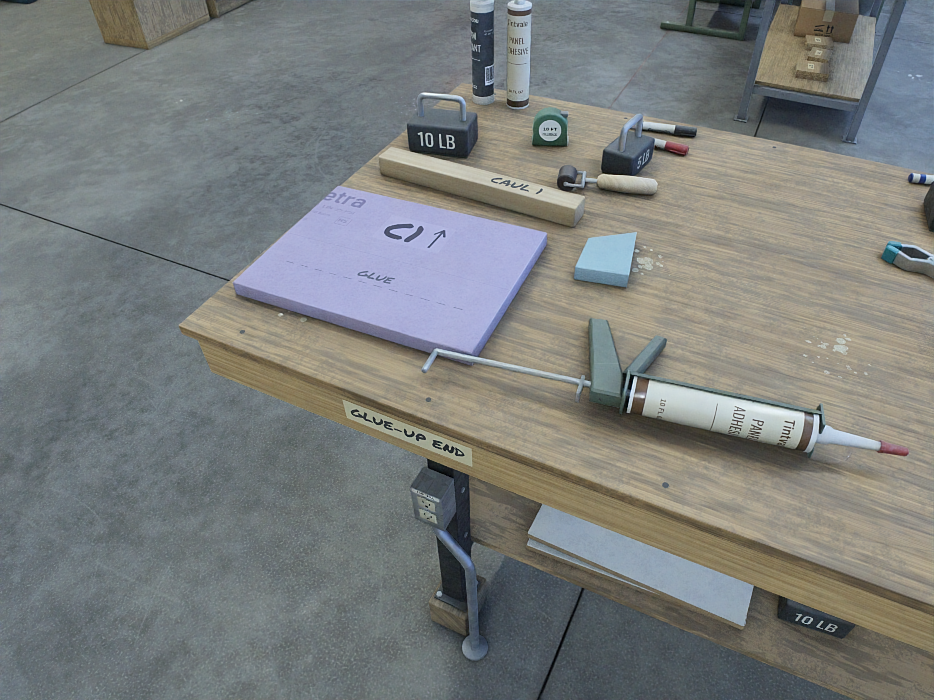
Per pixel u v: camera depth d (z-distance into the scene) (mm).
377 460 1891
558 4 4695
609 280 1006
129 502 1807
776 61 3384
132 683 1461
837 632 1197
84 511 1788
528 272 1032
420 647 1511
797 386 856
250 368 982
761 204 1163
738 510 728
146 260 2610
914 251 1031
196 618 1569
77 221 2833
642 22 4395
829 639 1211
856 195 1179
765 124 3303
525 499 1452
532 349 917
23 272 2581
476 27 1359
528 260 1020
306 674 1472
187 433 1977
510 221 1141
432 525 1174
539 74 3798
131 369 2176
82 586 1630
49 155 3286
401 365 902
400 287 981
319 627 1549
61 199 2971
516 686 1444
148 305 2410
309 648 1514
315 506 1787
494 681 1453
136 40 4300
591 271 1004
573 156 1298
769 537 703
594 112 1434
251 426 1991
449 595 1484
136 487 1842
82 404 2070
